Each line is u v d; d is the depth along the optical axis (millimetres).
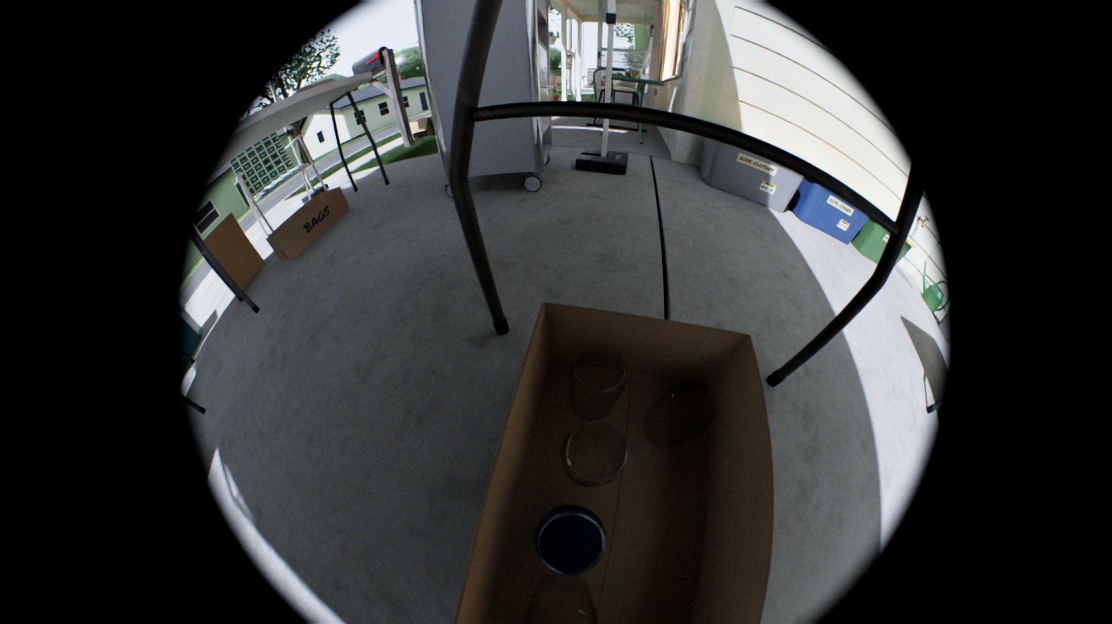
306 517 243
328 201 889
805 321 522
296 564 172
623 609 213
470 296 569
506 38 425
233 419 314
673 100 1330
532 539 285
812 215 891
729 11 414
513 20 373
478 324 520
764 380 427
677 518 294
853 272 714
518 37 426
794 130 813
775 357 459
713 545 240
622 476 340
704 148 1072
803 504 266
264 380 408
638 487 328
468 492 327
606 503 316
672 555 259
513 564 260
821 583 152
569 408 408
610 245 683
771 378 413
